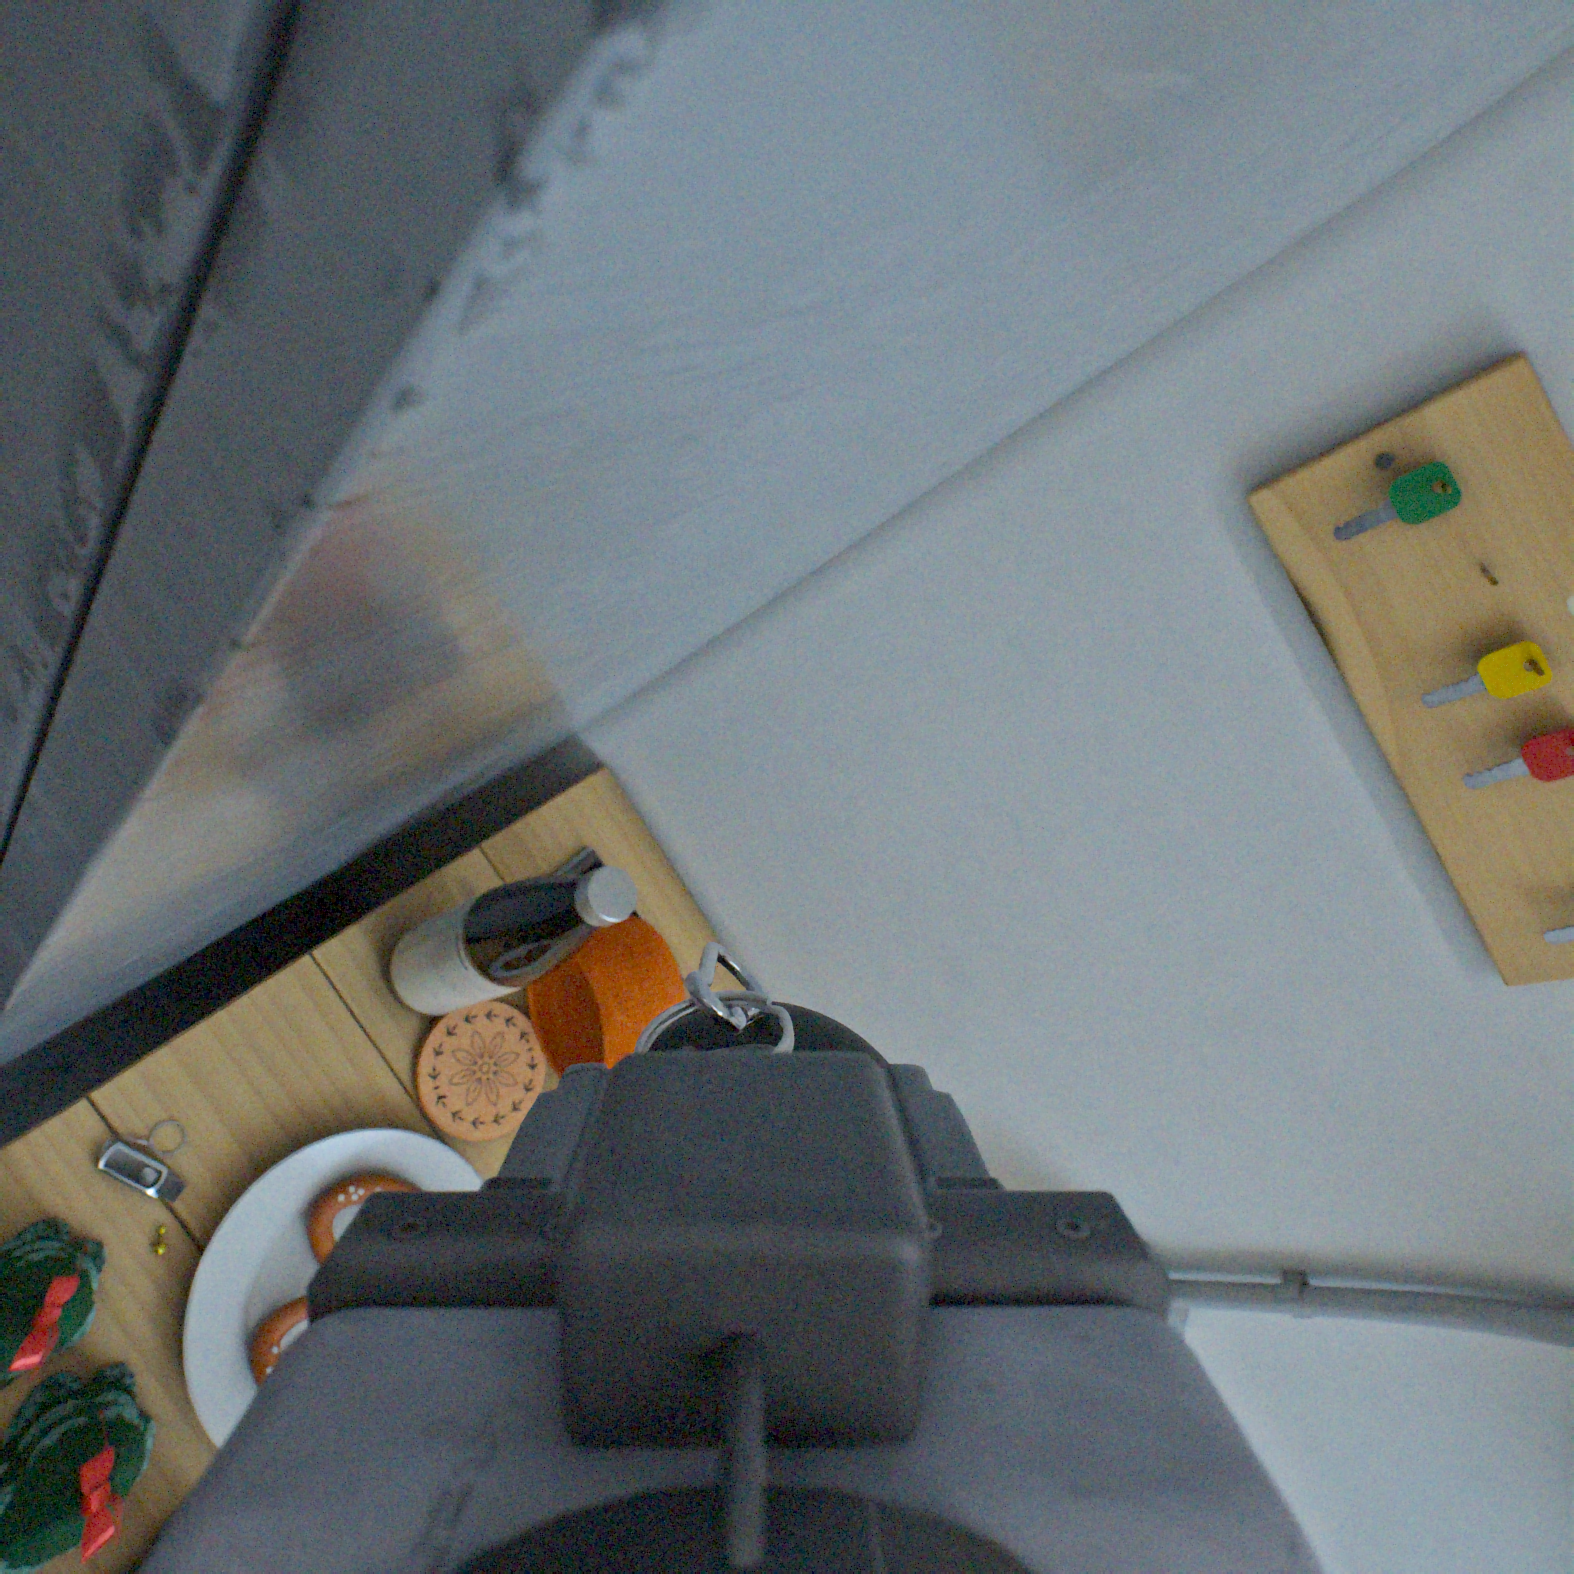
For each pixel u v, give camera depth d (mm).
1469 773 487
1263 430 486
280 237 72
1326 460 463
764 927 881
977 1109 827
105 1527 454
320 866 582
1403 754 501
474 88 57
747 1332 82
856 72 67
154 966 549
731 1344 82
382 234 66
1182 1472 83
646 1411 83
